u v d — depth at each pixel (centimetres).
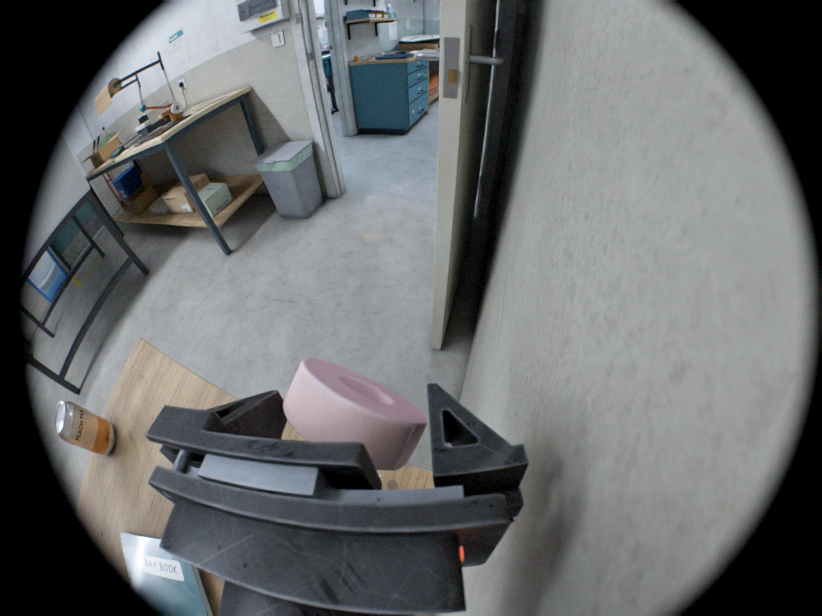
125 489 20.5
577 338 11.6
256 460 6.2
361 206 176.7
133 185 190.2
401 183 192.4
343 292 135.7
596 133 11.3
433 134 250.7
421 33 319.7
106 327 123.9
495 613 7.9
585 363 10.1
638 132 7.1
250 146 158.1
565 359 12.5
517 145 63.0
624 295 8.0
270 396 11.3
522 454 8.2
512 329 29.4
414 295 134.0
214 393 31.2
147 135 94.0
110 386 99.5
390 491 6.1
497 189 149.0
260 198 192.8
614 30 7.0
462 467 8.1
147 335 121.1
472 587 12.6
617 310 8.3
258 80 114.5
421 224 164.1
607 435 7.0
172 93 116.9
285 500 5.1
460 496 5.8
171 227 184.5
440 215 61.3
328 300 133.1
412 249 151.8
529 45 50.7
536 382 16.3
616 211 9.2
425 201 178.2
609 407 7.4
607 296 9.3
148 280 148.0
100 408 90.3
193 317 128.4
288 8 75.7
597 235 11.0
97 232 213.3
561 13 16.3
